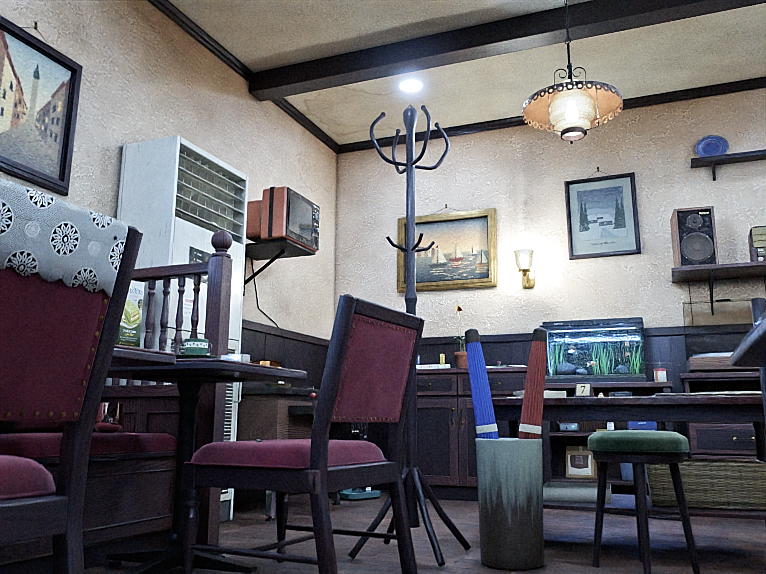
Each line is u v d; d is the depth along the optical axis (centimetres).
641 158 456.9
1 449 191.3
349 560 235.9
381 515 241.4
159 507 248.8
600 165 466.3
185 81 372.8
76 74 296.7
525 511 224.2
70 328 111.6
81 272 111.5
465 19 374.1
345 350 185.1
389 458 218.7
